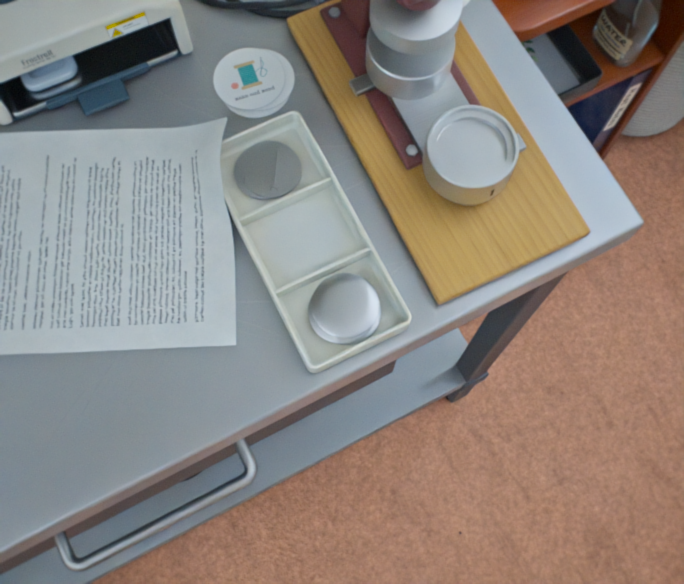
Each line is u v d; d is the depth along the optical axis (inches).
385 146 27.88
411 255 27.26
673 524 58.03
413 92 27.15
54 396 25.64
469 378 51.21
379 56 26.67
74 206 27.69
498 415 60.40
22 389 25.70
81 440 25.21
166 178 28.01
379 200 27.89
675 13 48.24
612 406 60.70
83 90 28.46
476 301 26.76
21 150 28.35
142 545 49.00
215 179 27.11
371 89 27.93
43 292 26.71
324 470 59.02
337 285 26.22
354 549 57.30
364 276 26.84
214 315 26.47
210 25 30.09
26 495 24.67
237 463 50.60
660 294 63.54
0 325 26.30
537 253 26.66
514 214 27.09
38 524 24.40
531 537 57.66
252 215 26.91
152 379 25.84
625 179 66.68
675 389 61.15
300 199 27.58
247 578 56.62
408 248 26.99
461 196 25.90
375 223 27.62
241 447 28.86
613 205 27.91
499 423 60.22
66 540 27.89
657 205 65.96
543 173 27.56
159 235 27.38
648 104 62.42
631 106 56.62
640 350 62.09
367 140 27.96
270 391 25.75
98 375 25.87
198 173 27.57
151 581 56.50
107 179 27.98
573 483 58.88
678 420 60.41
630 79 52.53
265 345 26.23
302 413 30.75
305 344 26.09
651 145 67.70
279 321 26.49
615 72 50.44
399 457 59.36
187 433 25.31
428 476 58.95
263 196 27.38
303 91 29.23
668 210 65.83
